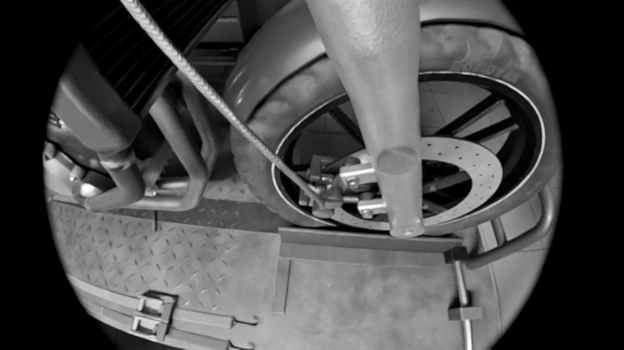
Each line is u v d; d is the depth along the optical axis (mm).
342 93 234
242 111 245
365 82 130
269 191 410
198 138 824
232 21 1436
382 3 93
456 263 541
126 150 165
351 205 568
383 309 521
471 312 458
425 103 1745
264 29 215
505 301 927
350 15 99
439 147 261
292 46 188
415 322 502
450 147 259
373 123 161
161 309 498
